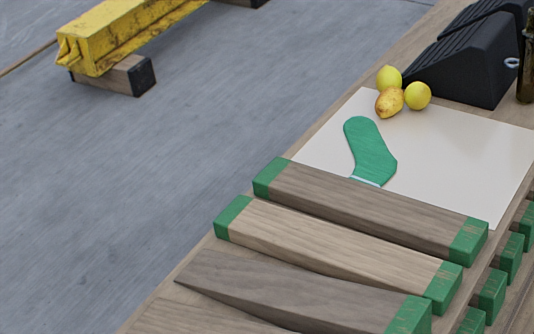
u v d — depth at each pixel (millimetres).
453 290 1207
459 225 1297
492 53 1578
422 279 1200
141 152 2954
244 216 1307
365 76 1736
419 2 3990
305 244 1256
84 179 2822
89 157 2930
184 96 3270
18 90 3336
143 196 2746
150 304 1199
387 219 1305
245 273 1217
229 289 1191
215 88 3318
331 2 3986
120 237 2576
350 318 1094
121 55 3262
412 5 3961
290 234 1274
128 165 2889
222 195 2753
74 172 2856
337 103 1648
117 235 2583
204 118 3136
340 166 1475
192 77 3394
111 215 2664
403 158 1496
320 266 1241
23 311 2304
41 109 3207
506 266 1675
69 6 4025
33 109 3208
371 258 1234
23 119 3147
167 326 1143
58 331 2247
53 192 2762
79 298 2354
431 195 1412
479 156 1505
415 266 1221
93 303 2340
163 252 2523
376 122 1590
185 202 2722
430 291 1181
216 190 2775
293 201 1366
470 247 1256
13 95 3303
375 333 1063
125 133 3056
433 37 1885
